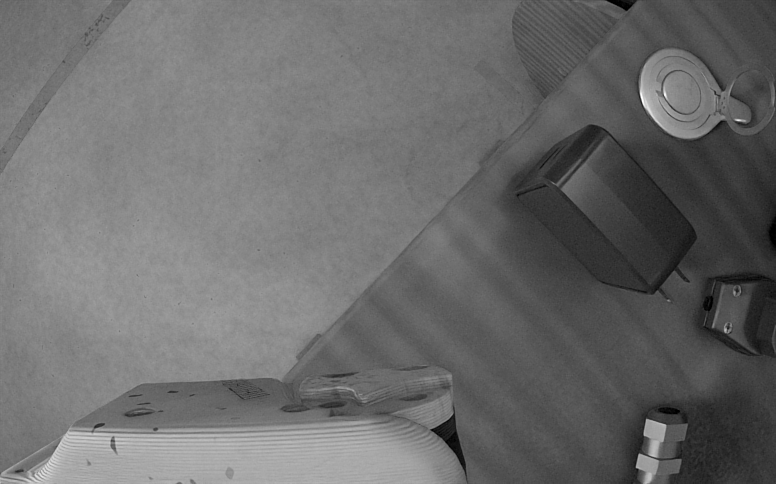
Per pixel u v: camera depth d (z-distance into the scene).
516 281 0.269
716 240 0.265
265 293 1.128
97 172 1.126
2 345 1.149
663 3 0.260
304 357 0.275
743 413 0.269
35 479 0.055
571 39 0.780
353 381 0.070
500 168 0.267
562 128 0.265
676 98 0.258
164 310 1.135
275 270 1.126
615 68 0.263
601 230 0.199
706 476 0.271
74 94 1.119
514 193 0.267
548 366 0.270
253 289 1.128
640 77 0.260
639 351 0.269
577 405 0.271
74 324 1.141
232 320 1.132
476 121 1.106
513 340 0.270
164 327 1.136
